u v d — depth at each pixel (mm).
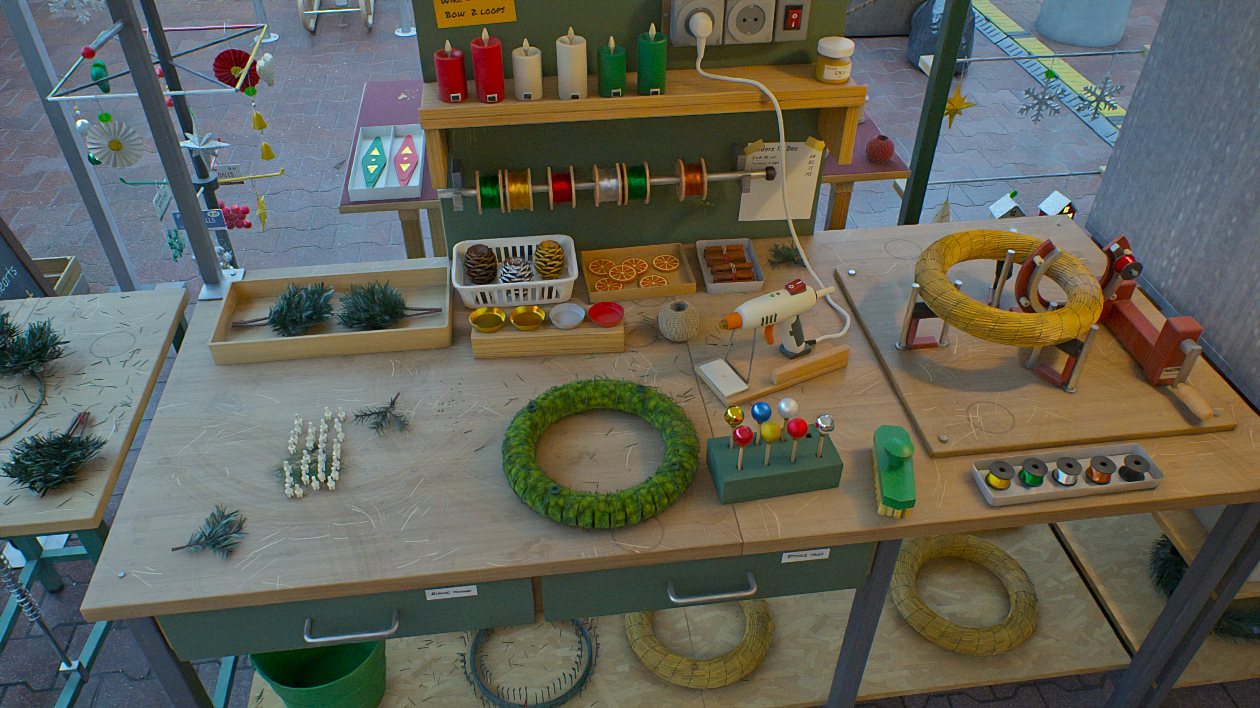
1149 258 1775
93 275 3189
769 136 1752
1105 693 1993
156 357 1602
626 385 1473
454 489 1370
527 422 1409
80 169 2666
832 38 1595
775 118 1730
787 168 1800
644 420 1455
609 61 1508
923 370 1558
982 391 1517
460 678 1812
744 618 1919
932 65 2088
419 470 1399
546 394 1456
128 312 1701
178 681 1383
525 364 1590
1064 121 4134
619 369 1581
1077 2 4718
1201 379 1565
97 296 1739
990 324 1440
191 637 1291
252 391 1535
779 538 1302
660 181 1691
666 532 1308
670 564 1325
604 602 1362
